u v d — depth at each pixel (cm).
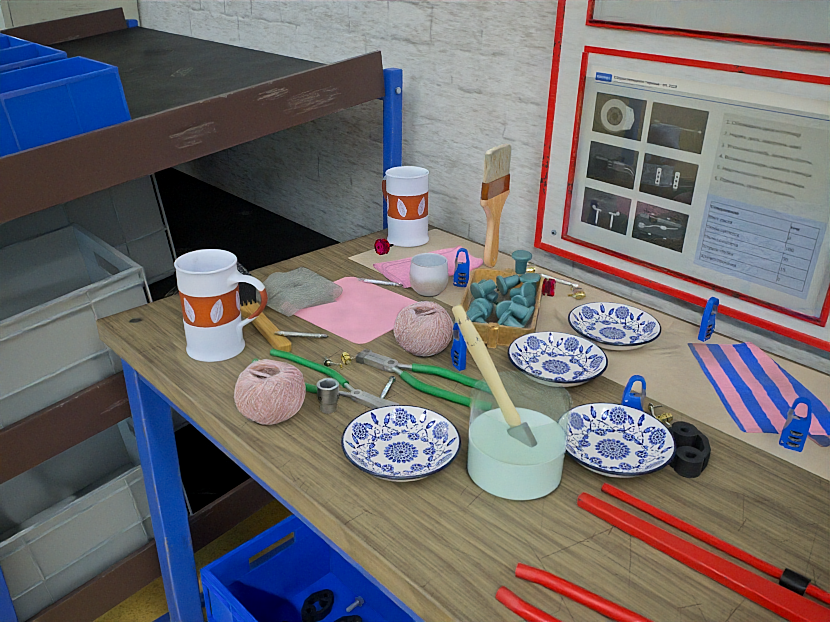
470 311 113.0
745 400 97.5
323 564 157.9
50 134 114.8
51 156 109.1
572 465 85.3
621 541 74.6
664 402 97.1
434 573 70.5
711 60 105.8
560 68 124.4
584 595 66.8
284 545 175.5
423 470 82.1
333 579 158.8
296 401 89.9
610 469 82.9
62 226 151.4
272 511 199.0
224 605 130.0
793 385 99.8
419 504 79.0
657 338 112.7
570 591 67.4
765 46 99.9
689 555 71.2
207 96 148.5
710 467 85.3
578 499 78.7
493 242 132.7
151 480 126.2
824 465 85.8
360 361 104.4
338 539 77.4
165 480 127.0
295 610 151.4
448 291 126.4
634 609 67.0
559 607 67.1
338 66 139.6
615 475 80.4
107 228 158.2
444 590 68.6
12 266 142.0
